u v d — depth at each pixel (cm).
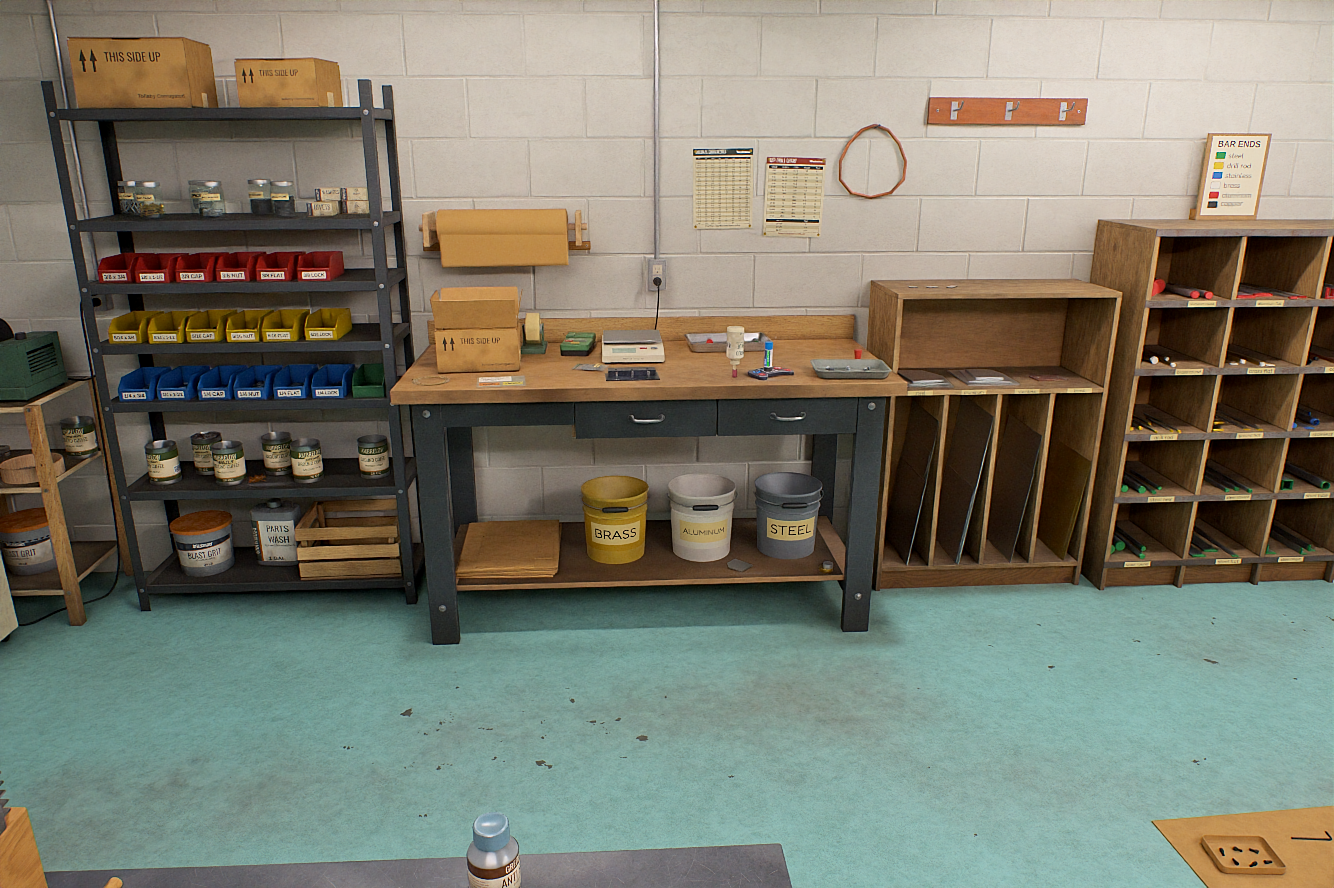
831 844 225.4
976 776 249.4
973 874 215.9
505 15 314.7
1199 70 333.7
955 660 305.4
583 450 364.3
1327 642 315.0
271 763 254.8
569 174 332.0
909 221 344.4
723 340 347.9
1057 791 243.4
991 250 349.6
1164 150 341.8
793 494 347.0
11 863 93.0
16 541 328.2
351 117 290.2
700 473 370.2
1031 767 252.9
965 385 335.5
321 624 328.5
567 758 257.2
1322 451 359.8
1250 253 354.0
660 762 255.5
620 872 102.9
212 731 268.5
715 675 297.2
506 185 331.9
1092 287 332.6
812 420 298.3
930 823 232.3
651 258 342.9
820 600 345.6
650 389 286.7
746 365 312.9
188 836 227.6
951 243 347.8
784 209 339.9
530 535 343.3
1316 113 340.9
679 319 348.4
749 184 336.4
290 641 317.2
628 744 263.2
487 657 307.6
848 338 354.5
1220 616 332.8
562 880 101.7
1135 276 324.2
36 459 307.2
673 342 348.6
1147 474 363.5
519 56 319.0
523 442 361.8
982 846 224.5
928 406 346.5
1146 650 310.8
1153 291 325.3
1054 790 243.8
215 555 341.5
